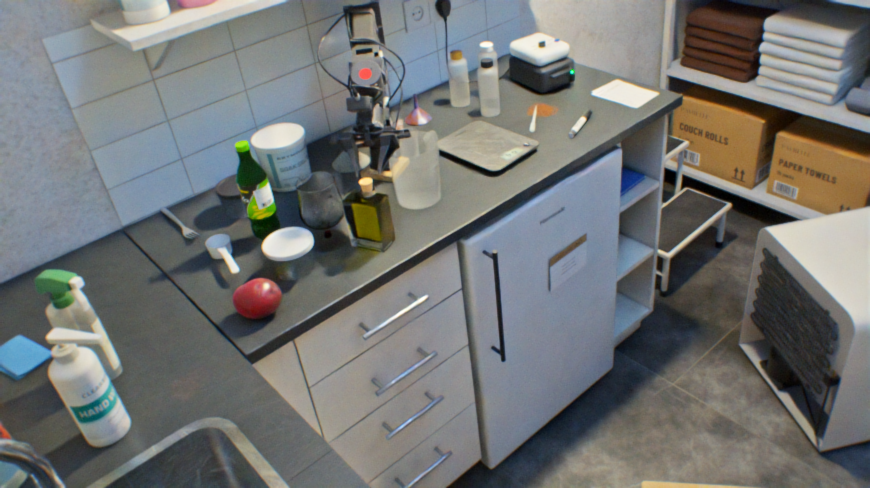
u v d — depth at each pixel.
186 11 1.462
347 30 1.755
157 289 1.488
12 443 0.764
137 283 1.511
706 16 2.769
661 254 2.556
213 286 1.478
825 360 1.943
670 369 2.377
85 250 1.629
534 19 2.366
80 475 1.123
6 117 1.455
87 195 1.622
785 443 2.109
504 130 1.866
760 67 2.676
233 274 1.505
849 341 1.825
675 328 2.526
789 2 2.865
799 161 2.722
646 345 2.474
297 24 1.795
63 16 1.454
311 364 1.454
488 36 2.245
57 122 1.522
